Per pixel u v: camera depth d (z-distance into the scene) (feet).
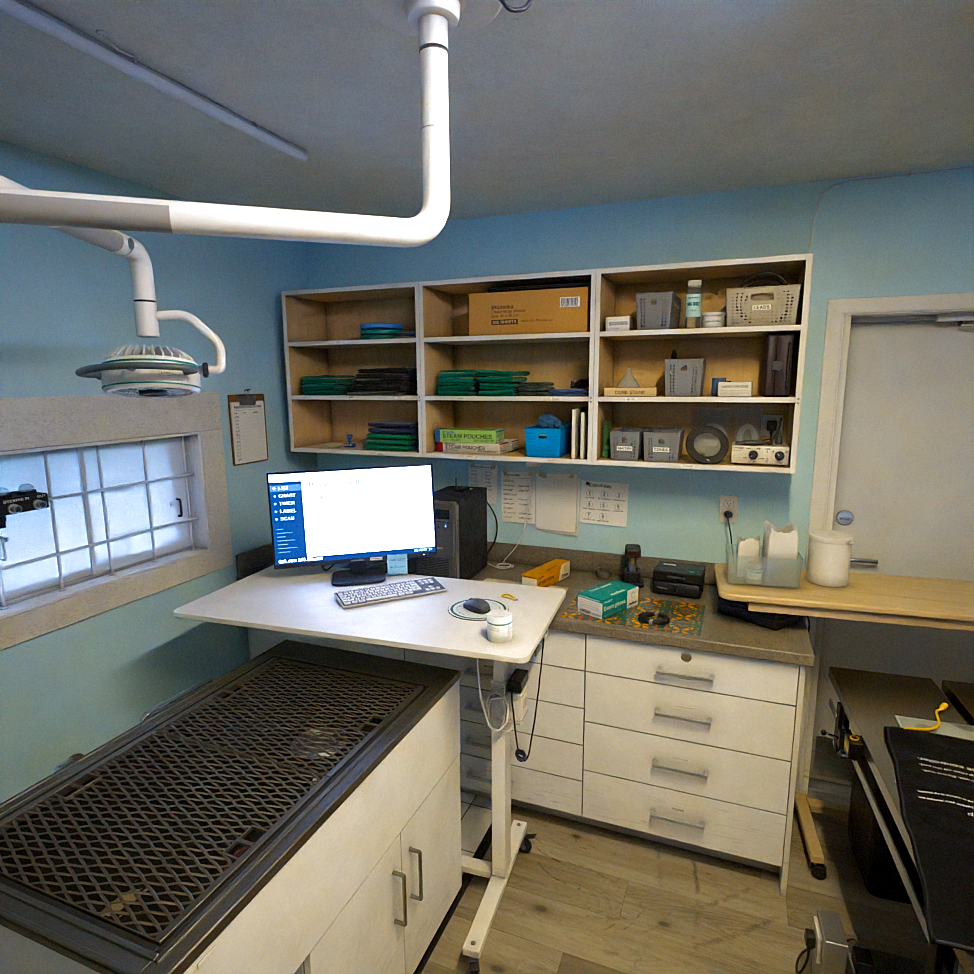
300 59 4.673
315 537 7.745
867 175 7.468
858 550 8.594
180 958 3.300
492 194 8.132
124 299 7.506
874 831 7.056
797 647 6.803
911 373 8.032
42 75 4.888
